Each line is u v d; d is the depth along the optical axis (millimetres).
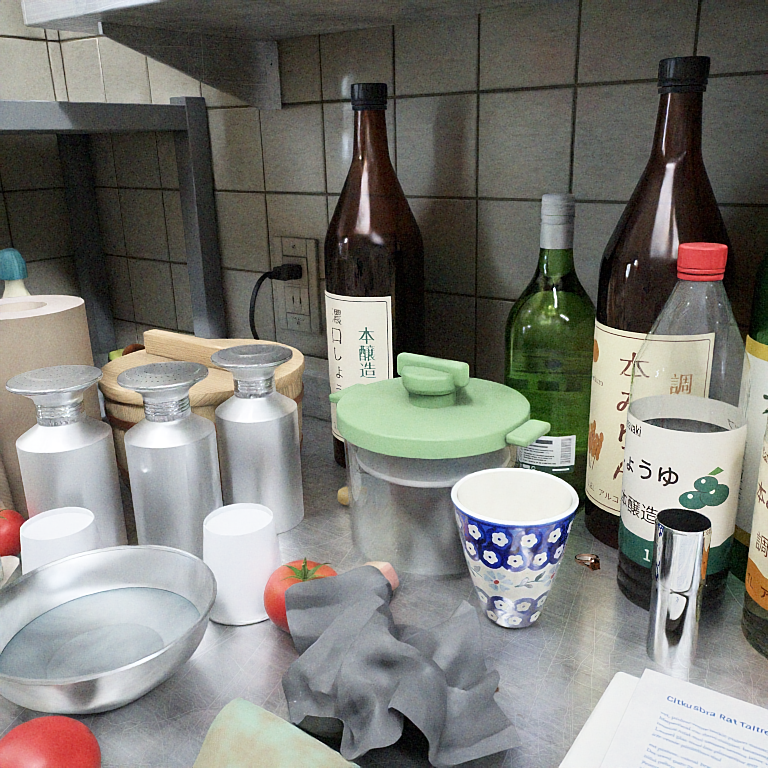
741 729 438
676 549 489
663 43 651
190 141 975
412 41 790
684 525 517
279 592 540
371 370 781
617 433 631
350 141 869
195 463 629
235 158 984
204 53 833
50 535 577
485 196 786
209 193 1012
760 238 645
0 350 681
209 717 482
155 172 1084
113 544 659
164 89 1029
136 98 1067
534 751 450
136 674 453
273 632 563
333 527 713
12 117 796
